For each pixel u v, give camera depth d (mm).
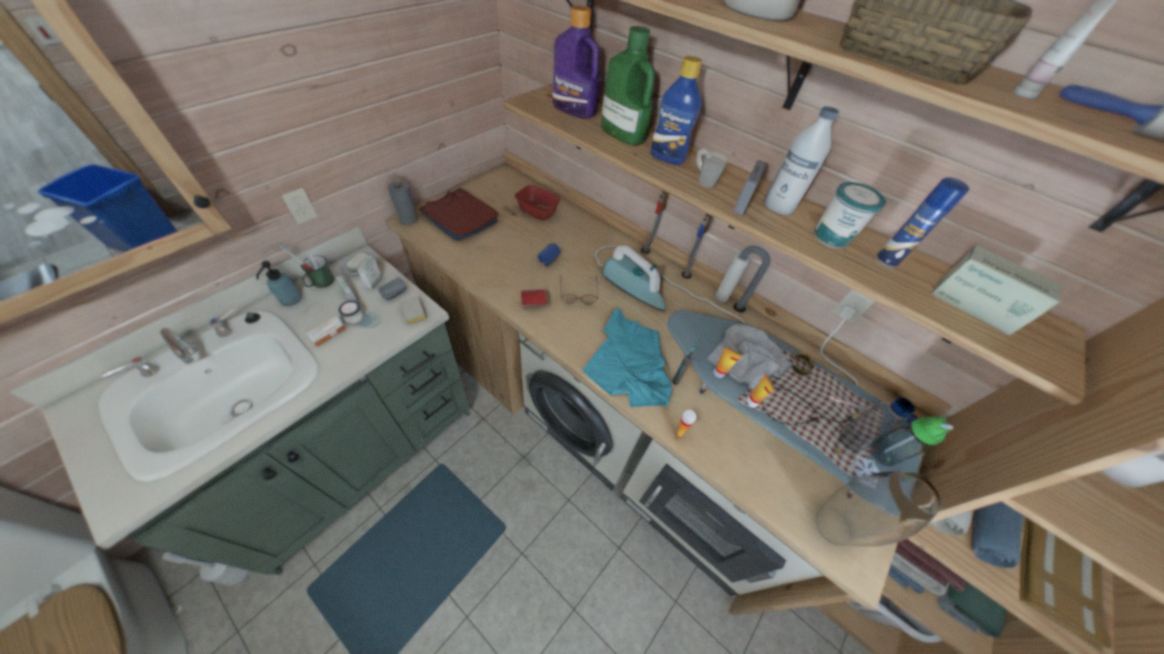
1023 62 751
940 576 1197
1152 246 771
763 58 1027
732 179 1176
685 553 1739
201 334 1292
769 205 1086
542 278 1490
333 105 1264
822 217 1007
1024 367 815
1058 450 785
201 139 1070
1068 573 1043
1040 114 631
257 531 1358
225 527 1237
